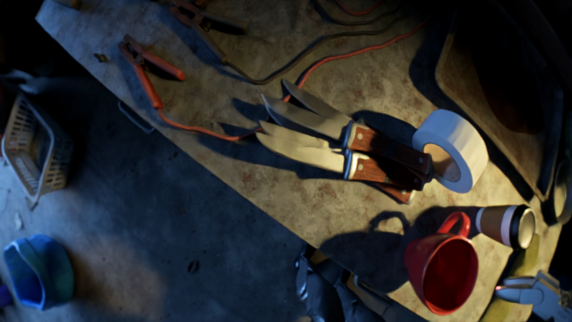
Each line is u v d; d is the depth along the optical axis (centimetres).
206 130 37.0
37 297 105.7
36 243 102.1
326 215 37.0
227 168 37.3
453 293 29.8
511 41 38.3
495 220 31.1
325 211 37.0
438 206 37.0
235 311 123.4
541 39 34.1
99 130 128.0
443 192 37.1
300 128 36.6
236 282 124.2
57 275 106.5
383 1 38.2
